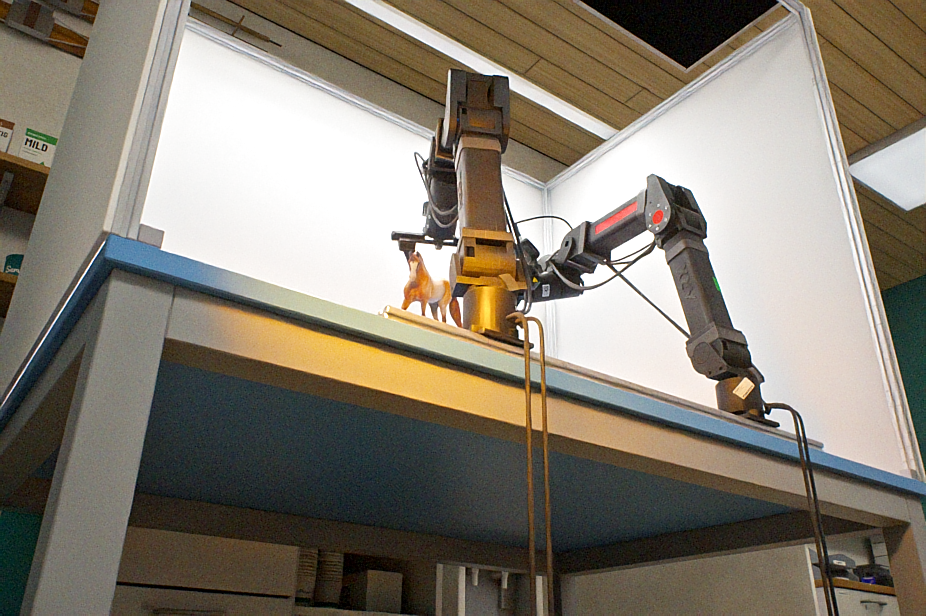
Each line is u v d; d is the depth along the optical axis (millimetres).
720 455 989
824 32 2999
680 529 1543
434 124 3342
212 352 642
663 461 921
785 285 1587
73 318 702
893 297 4829
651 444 918
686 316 1205
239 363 663
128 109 686
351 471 1176
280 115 1864
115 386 582
